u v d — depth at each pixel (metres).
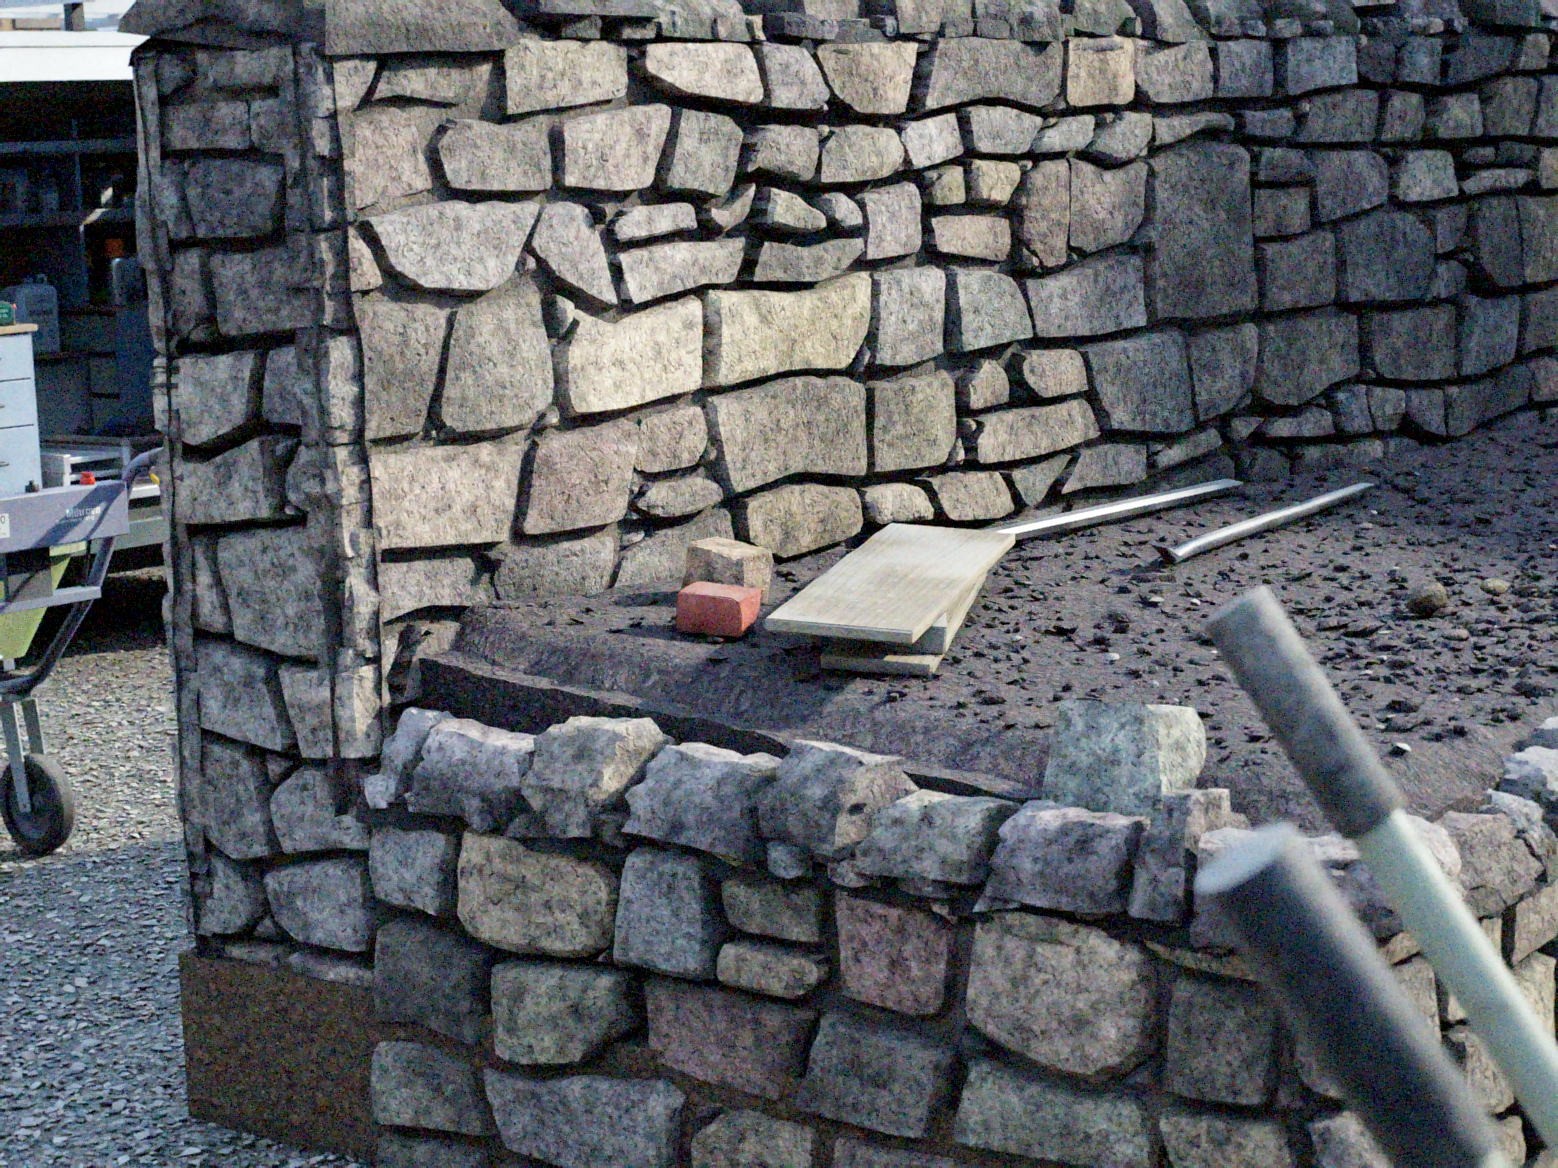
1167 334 6.668
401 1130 4.982
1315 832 4.107
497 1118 4.798
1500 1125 4.295
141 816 7.749
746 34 5.567
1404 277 7.388
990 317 6.150
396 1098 4.933
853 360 5.890
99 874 7.145
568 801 4.622
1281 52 6.951
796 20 5.641
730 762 4.497
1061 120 6.329
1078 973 4.095
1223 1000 3.964
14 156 11.689
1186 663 5.026
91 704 9.312
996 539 5.516
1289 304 6.999
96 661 10.115
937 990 4.265
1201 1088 3.985
